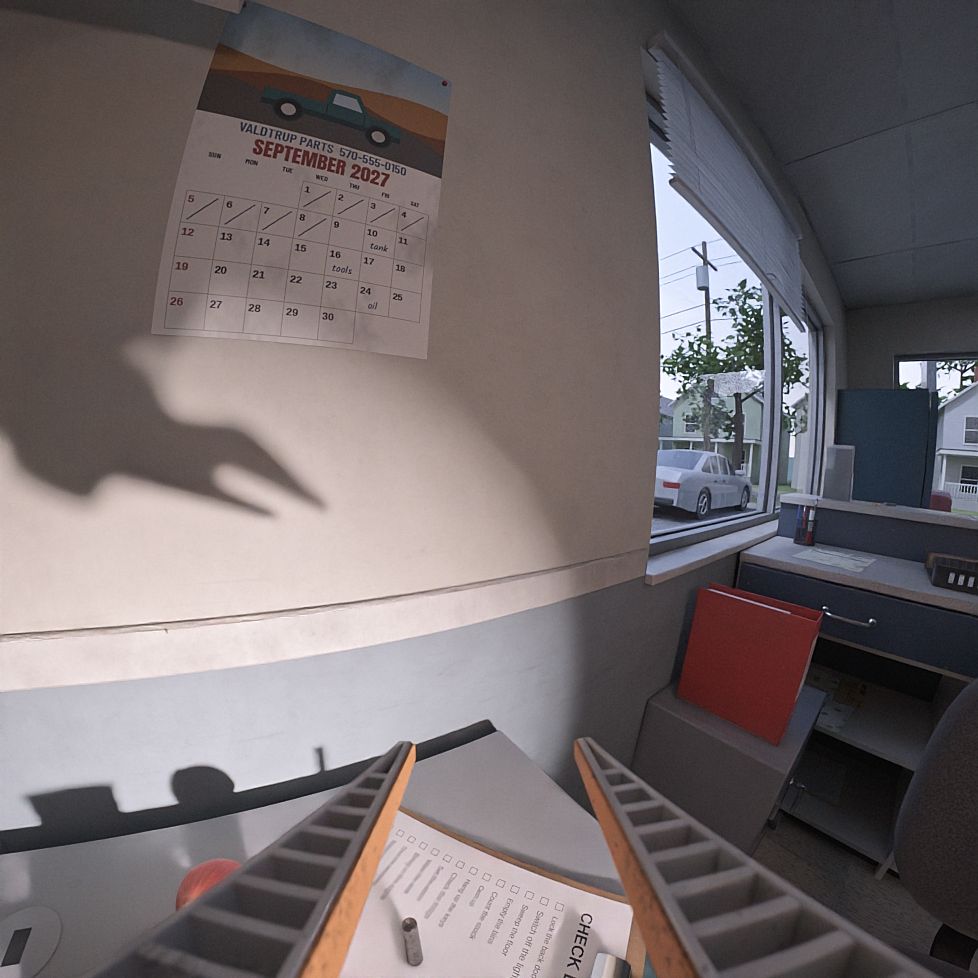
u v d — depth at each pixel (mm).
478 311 461
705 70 798
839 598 778
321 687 401
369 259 371
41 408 215
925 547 836
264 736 362
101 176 204
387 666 449
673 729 784
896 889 516
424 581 466
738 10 628
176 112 224
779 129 1046
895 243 1480
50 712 226
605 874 280
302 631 373
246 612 347
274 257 315
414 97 356
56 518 232
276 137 285
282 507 361
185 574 308
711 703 771
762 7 595
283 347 339
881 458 1941
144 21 175
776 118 997
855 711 823
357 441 399
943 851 233
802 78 786
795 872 662
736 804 622
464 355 459
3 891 132
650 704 847
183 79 217
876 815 703
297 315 340
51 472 226
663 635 850
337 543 399
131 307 249
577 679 674
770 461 1527
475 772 430
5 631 204
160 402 279
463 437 474
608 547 667
